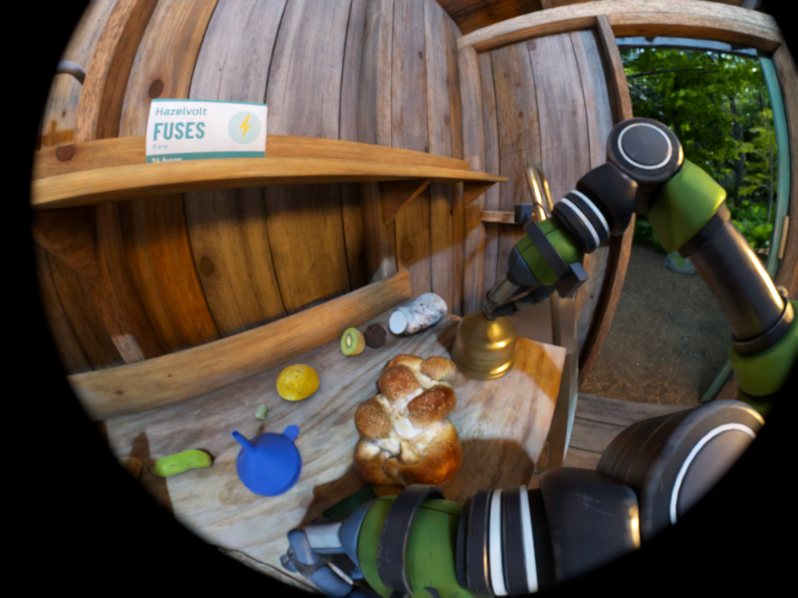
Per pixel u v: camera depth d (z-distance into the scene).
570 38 0.622
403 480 0.095
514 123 0.880
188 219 0.218
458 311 1.067
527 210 0.232
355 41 0.455
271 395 0.194
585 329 0.737
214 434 0.085
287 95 0.348
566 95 0.700
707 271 0.061
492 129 0.957
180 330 0.179
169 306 0.171
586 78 0.623
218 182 0.131
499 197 0.987
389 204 0.477
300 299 0.407
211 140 0.125
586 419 0.549
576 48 0.609
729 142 1.560
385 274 0.510
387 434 0.142
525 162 0.443
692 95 1.397
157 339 0.131
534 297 0.217
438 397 0.185
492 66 0.889
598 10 0.431
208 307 0.242
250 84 0.278
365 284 0.565
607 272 0.676
